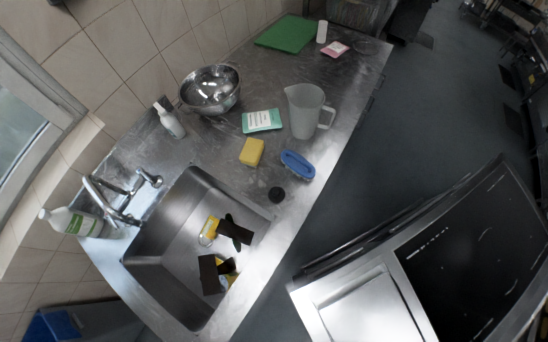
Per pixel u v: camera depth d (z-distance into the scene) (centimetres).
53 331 51.1
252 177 73.5
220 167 75.6
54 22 34.6
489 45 272.7
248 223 92.9
